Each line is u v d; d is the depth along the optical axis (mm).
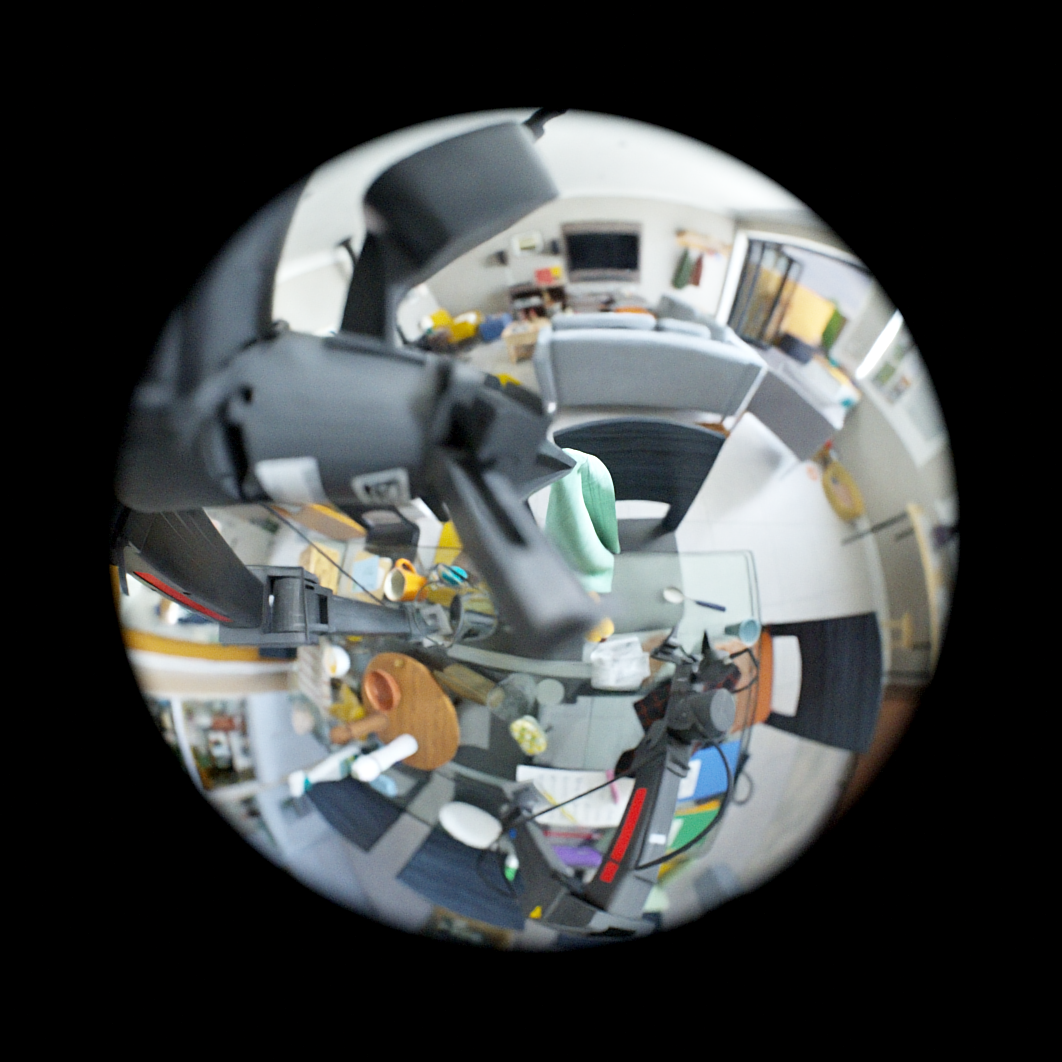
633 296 2076
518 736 312
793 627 364
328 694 426
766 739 460
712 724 141
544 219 1109
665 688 327
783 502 1003
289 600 125
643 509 1255
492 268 1966
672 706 222
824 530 800
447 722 348
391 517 1643
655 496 634
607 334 941
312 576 164
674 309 1204
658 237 1040
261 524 2218
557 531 202
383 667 422
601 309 2614
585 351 1062
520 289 2217
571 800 145
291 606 124
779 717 280
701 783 188
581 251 1567
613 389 1314
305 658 508
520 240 1475
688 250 1028
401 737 318
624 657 370
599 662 363
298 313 635
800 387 678
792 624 369
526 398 58
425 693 383
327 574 573
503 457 59
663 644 298
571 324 993
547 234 1364
